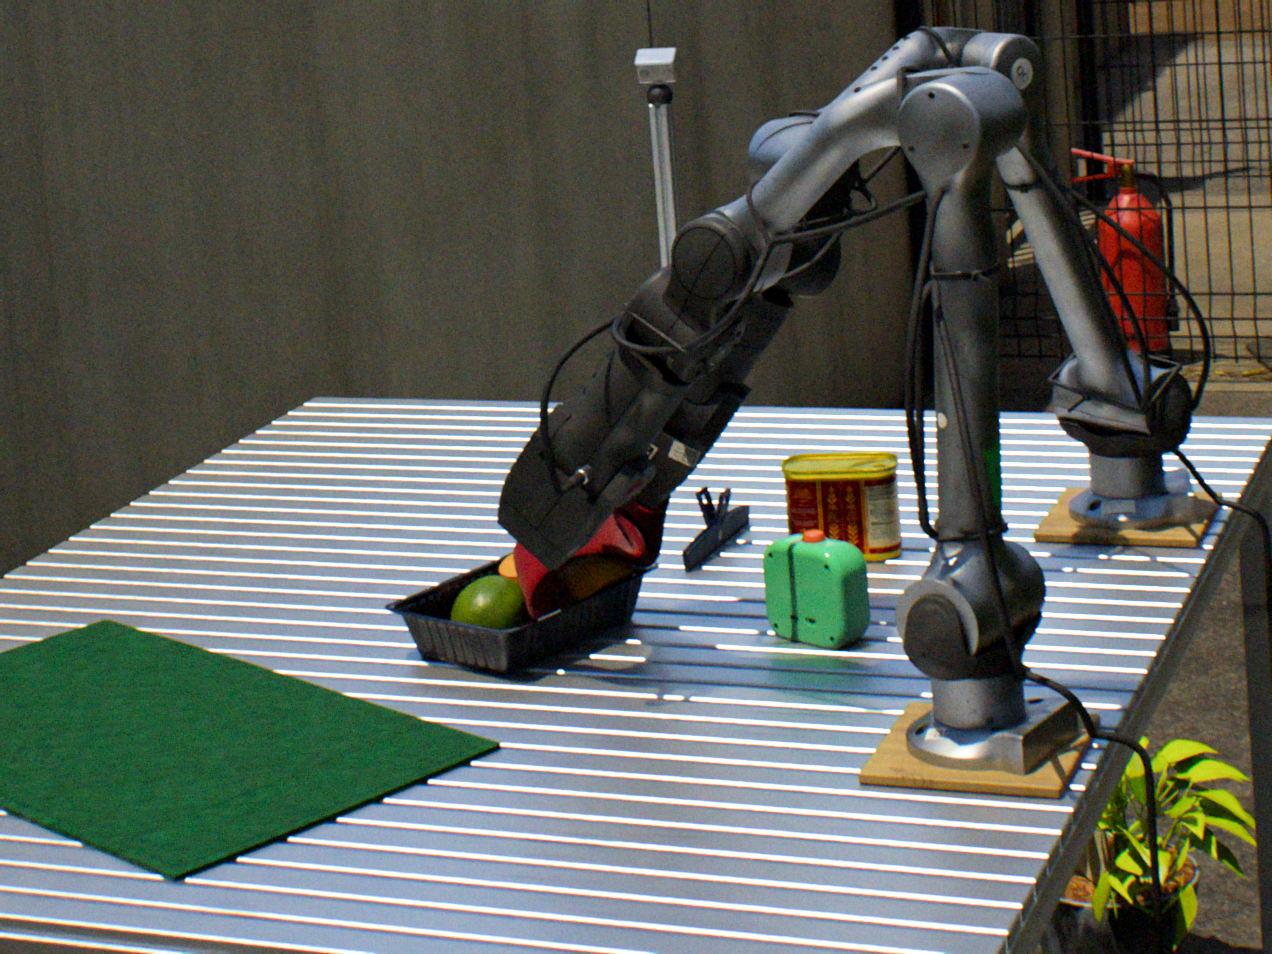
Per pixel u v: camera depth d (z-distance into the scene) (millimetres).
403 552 2671
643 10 4999
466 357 4187
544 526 2240
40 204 3090
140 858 1991
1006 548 2040
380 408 3227
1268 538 2527
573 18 4667
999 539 2029
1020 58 2414
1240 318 6486
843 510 2525
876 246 6451
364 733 2197
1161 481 2554
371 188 3898
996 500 2022
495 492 2847
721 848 1935
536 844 1968
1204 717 4541
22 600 2623
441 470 2953
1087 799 1990
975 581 2010
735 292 2097
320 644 2428
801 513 2534
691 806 2020
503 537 2692
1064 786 1980
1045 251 2490
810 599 2315
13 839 2060
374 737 2186
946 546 2028
